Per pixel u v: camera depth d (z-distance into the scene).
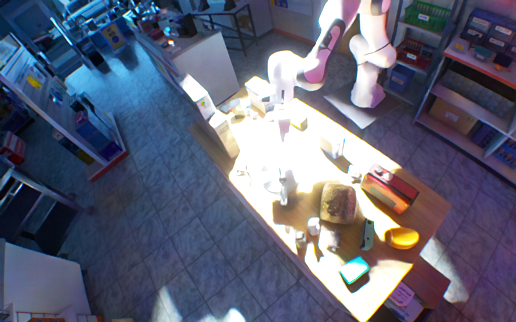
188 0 4.506
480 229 1.340
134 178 2.405
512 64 1.113
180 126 2.736
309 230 0.806
